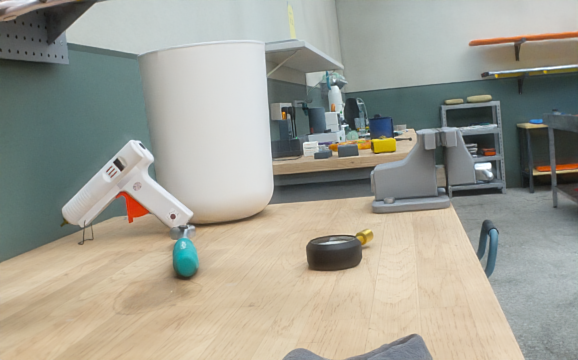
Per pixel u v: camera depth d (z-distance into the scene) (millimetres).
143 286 740
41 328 606
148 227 1192
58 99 1212
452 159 1080
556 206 5702
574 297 3183
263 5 3228
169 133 1098
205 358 489
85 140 1310
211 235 1036
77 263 915
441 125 7285
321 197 2507
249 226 1085
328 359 449
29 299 726
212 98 1074
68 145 1239
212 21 2299
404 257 747
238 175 1105
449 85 7207
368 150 2677
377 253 784
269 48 2728
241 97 1095
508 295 3371
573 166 6660
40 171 1132
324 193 2503
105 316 630
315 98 4877
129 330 578
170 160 1109
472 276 633
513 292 3411
